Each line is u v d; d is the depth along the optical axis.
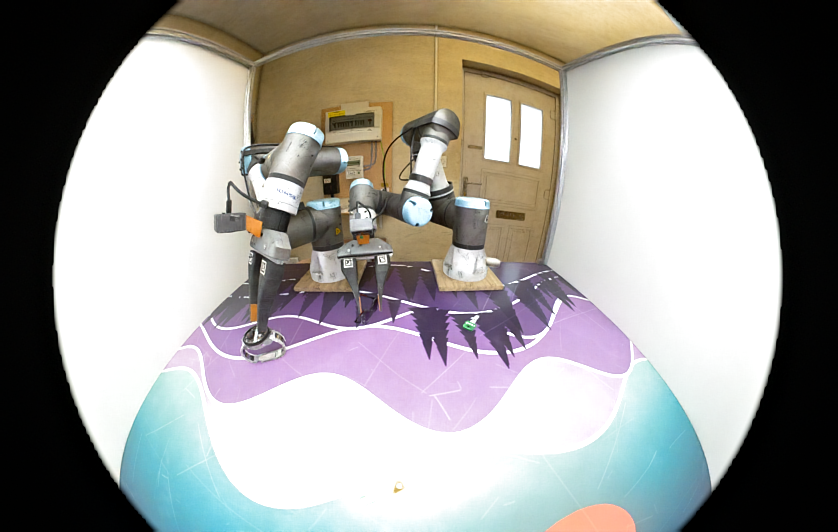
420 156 0.378
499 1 0.341
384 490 0.130
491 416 0.213
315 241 0.456
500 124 1.274
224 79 0.193
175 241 0.228
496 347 0.326
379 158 1.276
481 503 0.114
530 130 1.281
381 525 0.093
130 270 0.103
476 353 0.316
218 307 0.374
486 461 0.159
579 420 0.178
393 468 0.156
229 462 0.103
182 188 0.220
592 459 0.120
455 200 0.479
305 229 0.392
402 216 0.406
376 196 0.451
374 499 0.119
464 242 0.486
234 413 0.168
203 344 0.258
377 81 0.987
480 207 0.439
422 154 0.374
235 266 0.456
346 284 0.485
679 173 0.122
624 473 0.076
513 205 1.601
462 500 0.120
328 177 1.235
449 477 0.146
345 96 1.025
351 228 0.341
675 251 0.173
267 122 1.021
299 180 0.233
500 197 1.568
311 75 0.887
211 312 0.350
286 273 0.560
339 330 0.357
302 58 0.781
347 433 0.190
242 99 0.306
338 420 0.204
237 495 0.070
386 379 0.270
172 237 0.217
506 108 1.198
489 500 0.116
